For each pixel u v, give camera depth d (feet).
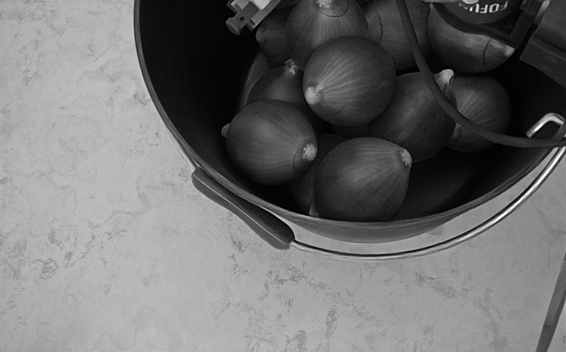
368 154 2.564
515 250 2.925
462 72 2.844
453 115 2.330
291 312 2.940
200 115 2.748
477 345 2.862
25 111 3.201
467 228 2.957
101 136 3.152
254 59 3.155
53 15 3.286
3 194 3.131
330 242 2.986
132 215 3.070
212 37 2.924
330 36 2.681
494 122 2.805
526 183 2.977
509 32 2.138
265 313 2.947
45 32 3.271
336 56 2.521
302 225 2.548
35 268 3.054
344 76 2.499
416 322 2.897
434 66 3.091
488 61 2.759
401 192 2.589
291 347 2.912
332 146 2.812
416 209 2.973
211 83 2.941
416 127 2.634
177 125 2.423
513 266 2.913
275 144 2.632
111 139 3.146
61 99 3.200
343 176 2.559
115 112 3.169
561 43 1.966
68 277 3.036
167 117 2.343
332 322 2.920
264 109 2.673
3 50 3.268
